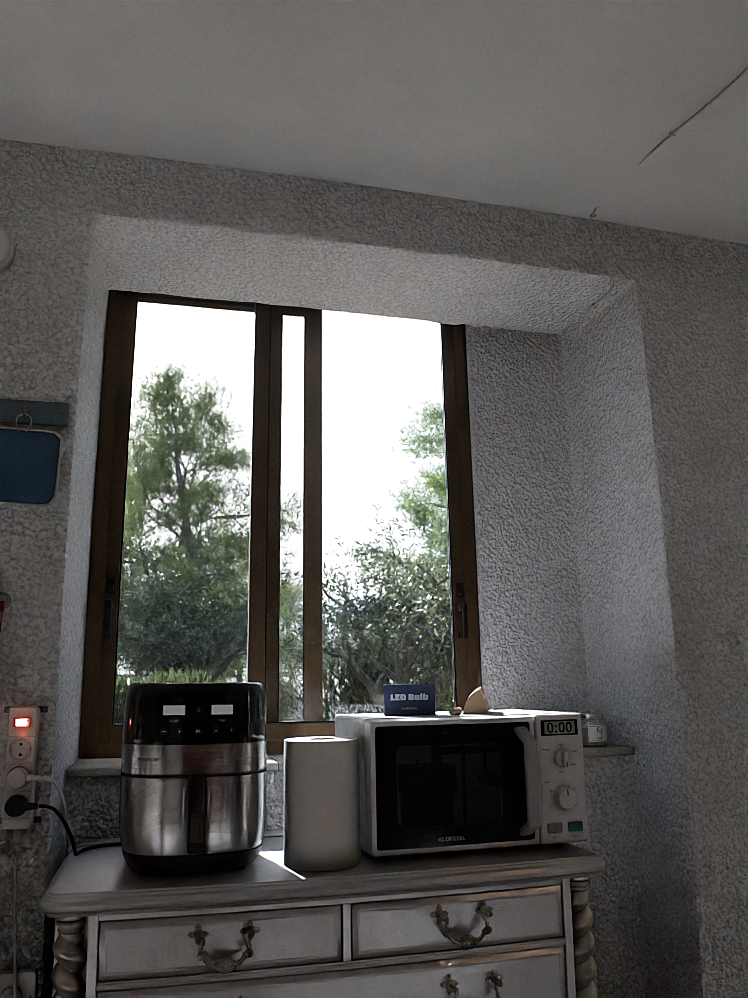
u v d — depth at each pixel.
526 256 2.056
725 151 1.854
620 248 2.139
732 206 2.076
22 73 1.577
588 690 2.282
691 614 1.930
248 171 1.909
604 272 2.107
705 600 1.951
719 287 2.196
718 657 1.924
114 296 2.228
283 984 1.276
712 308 2.175
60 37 1.490
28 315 1.696
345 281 2.121
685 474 2.022
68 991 1.200
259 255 1.980
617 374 2.208
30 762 1.459
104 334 2.194
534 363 2.499
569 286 2.161
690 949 1.773
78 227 1.770
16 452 1.572
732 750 1.877
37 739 1.487
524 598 2.304
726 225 2.166
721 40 1.519
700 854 1.792
